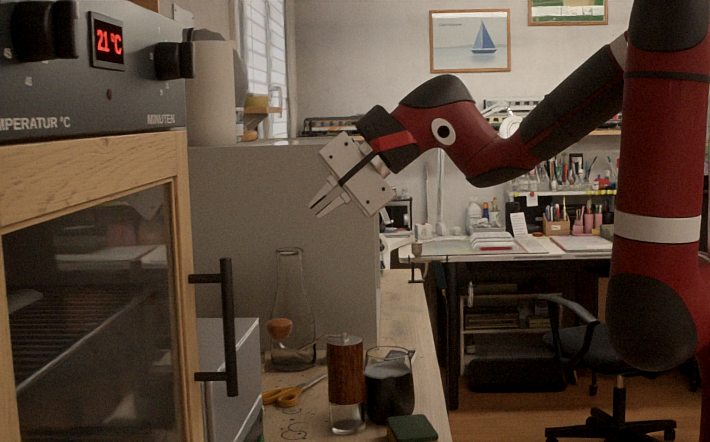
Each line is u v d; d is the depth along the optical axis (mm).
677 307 962
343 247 1742
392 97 4296
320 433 1304
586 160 4311
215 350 995
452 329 3678
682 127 928
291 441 1273
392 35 4255
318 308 1760
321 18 4253
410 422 1256
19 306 698
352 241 1740
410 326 1949
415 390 1496
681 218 944
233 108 1800
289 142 2284
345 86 4295
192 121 1772
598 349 2952
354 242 1740
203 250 1750
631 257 970
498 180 1272
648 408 3659
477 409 3734
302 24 4260
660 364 992
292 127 4089
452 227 4375
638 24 951
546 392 3927
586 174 4186
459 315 4231
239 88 2118
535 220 4339
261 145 1726
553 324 3038
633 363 1009
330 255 1745
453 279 3650
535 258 3617
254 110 2282
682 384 3959
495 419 3603
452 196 4354
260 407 1151
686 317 968
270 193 1731
